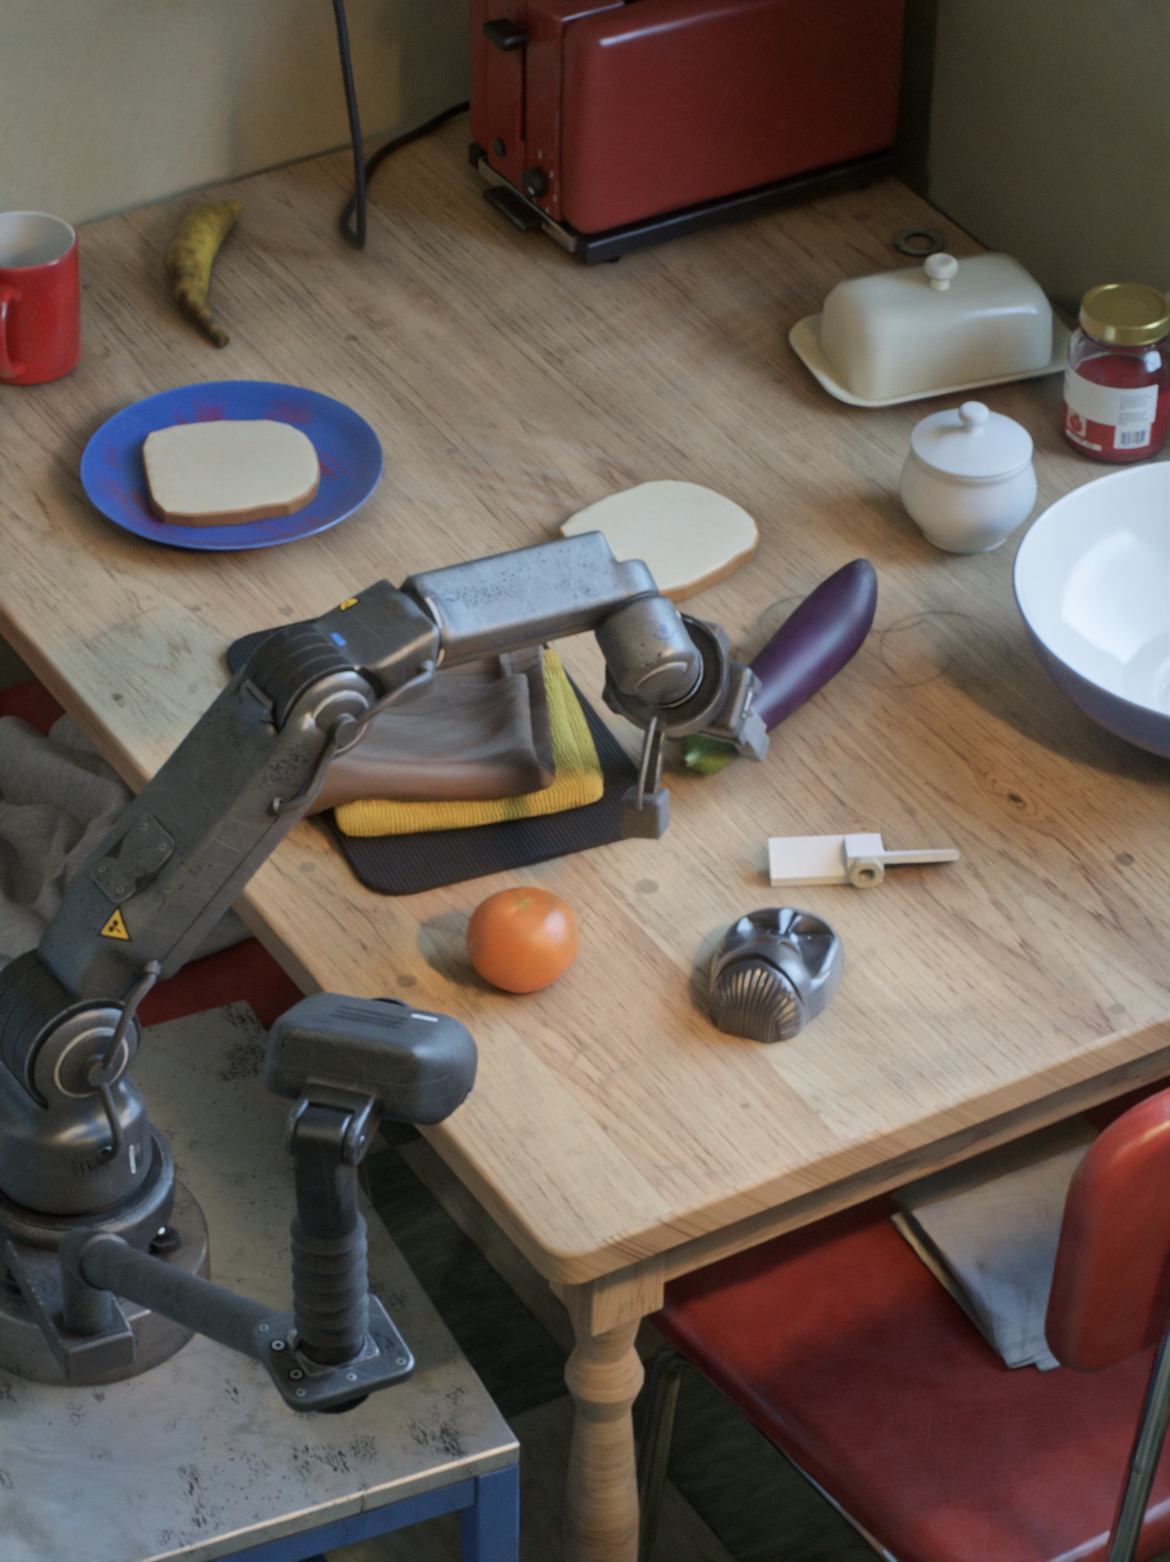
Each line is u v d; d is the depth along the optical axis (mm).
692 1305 2773
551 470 2944
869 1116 2468
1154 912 2600
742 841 2650
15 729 3143
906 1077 2492
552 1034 2520
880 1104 2475
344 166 3246
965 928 2589
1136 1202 2328
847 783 2692
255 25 3208
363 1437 2486
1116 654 2748
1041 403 3007
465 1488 2490
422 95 3324
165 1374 2523
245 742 2374
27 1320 2490
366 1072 2000
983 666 2781
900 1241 2814
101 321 3086
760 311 3094
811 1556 3235
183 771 2394
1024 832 2656
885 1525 2648
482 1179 2436
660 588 2822
